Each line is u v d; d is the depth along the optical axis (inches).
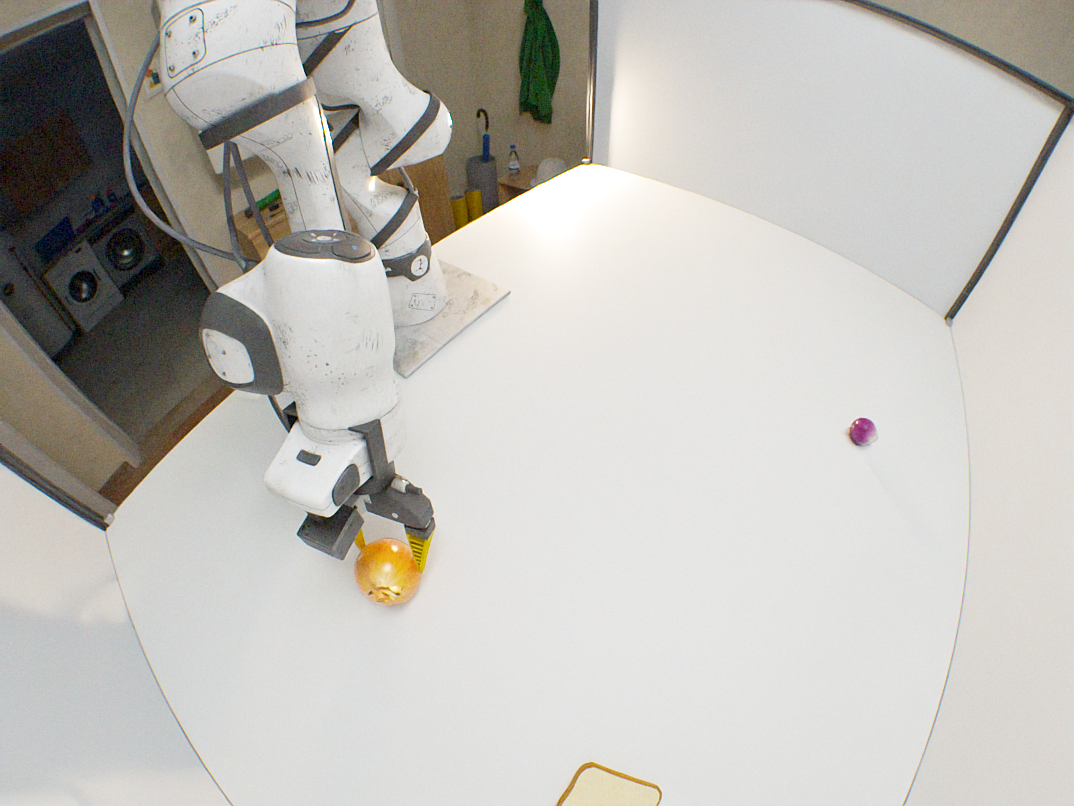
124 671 10.34
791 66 24.78
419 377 25.18
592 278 31.11
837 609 14.77
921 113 18.67
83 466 46.99
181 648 13.78
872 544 16.52
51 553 10.45
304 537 10.92
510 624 16.04
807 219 35.13
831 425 21.60
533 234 35.80
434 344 26.49
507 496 20.00
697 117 35.38
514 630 15.87
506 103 82.19
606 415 22.88
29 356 31.59
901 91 18.76
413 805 10.62
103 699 7.62
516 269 32.19
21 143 42.39
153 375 76.57
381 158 18.66
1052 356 11.07
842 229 32.87
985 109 13.32
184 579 16.35
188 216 50.14
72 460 44.31
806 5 18.94
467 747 12.55
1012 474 12.90
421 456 21.59
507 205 40.08
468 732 12.98
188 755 9.56
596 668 14.65
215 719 11.73
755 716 12.36
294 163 10.44
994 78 10.91
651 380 24.38
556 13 57.59
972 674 8.79
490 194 98.86
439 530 18.92
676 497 19.52
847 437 20.96
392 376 11.52
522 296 29.88
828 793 8.83
